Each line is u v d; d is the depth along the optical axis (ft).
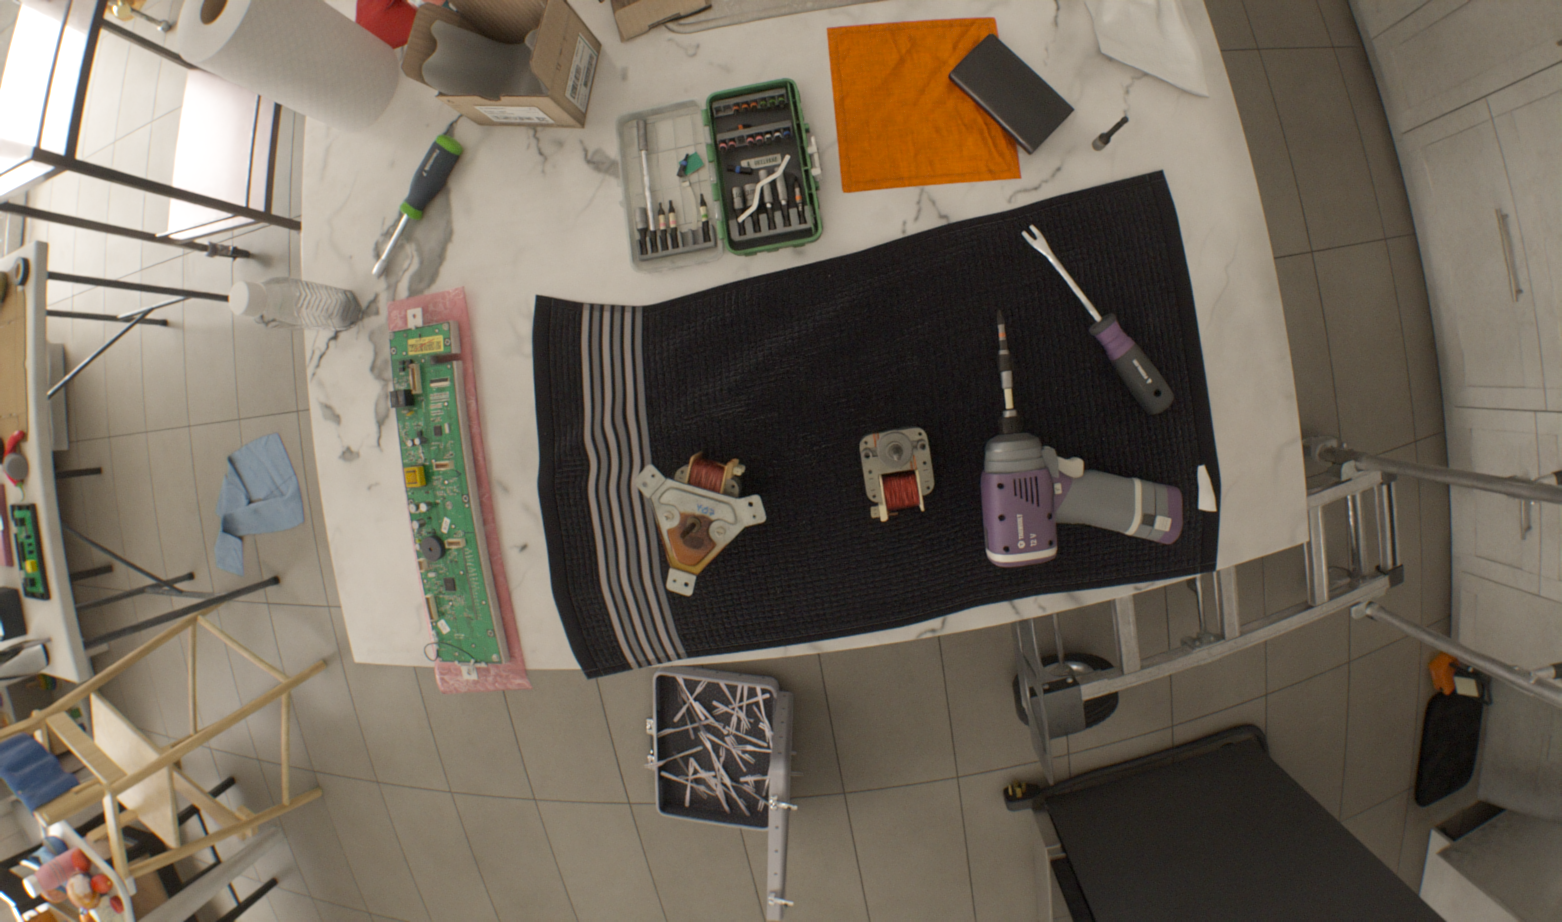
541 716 4.764
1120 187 1.971
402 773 4.723
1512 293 3.581
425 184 1.969
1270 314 1.934
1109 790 4.346
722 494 1.792
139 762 2.995
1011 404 1.842
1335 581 4.240
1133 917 2.959
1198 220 1.971
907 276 1.961
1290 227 4.955
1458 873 3.574
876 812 4.612
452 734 4.758
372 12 2.143
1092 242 1.962
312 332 2.033
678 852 4.611
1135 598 4.722
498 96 1.999
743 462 1.935
